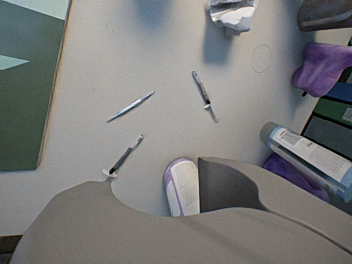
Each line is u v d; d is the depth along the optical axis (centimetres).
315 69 26.8
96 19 15.4
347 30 38.0
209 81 23.3
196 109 23.5
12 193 15.8
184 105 22.4
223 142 28.0
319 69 26.2
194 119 23.8
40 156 16.1
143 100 19.5
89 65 16.1
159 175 23.5
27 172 15.9
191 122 23.7
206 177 9.0
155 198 24.2
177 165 21.9
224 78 24.5
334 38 36.2
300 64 32.7
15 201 16.1
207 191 8.7
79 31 15.0
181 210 16.3
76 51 15.3
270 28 26.3
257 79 27.9
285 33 28.2
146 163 22.0
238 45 24.1
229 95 25.8
